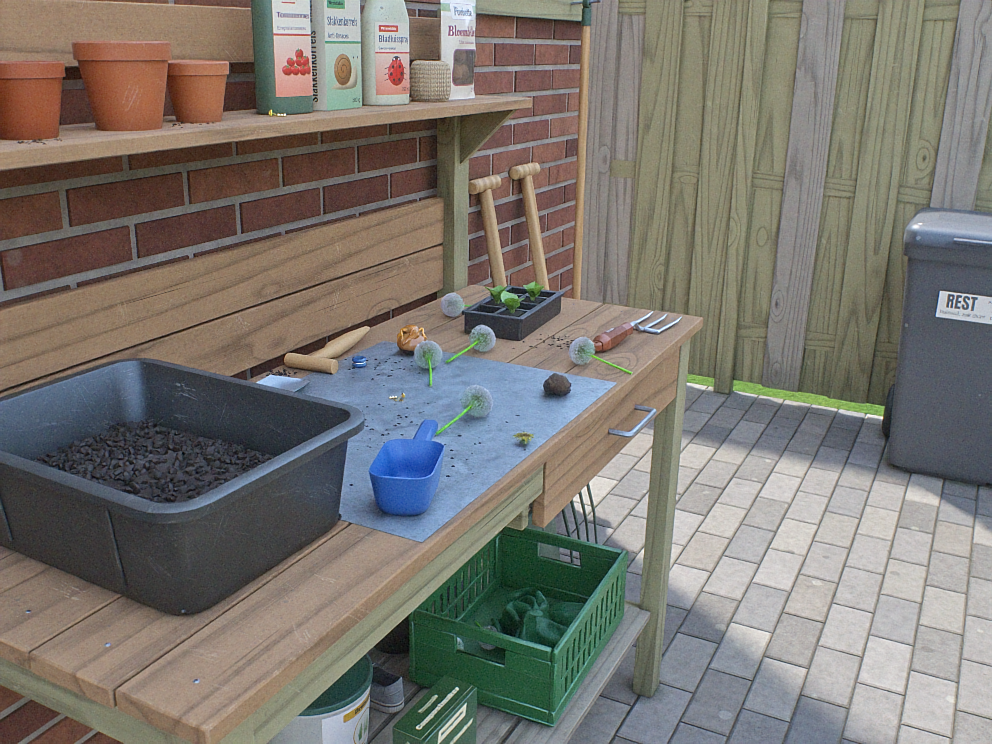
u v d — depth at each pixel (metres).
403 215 1.920
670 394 1.898
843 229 3.726
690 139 3.898
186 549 0.867
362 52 1.601
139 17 1.262
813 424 3.792
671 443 1.974
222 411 1.155
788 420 3.828
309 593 0.949
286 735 1.502
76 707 0.887
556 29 2.493
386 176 1.913
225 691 0.803
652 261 4.101
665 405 1.879
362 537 1.059
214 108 1.260
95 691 0.812
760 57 3.650
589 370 1.614
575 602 2.098
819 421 3.824
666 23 3.791
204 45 1.373
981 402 3.164
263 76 1.378
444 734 1.451
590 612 1.825
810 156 3.687
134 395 1.214
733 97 3.755
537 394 1.498
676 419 1.960
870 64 3.515
